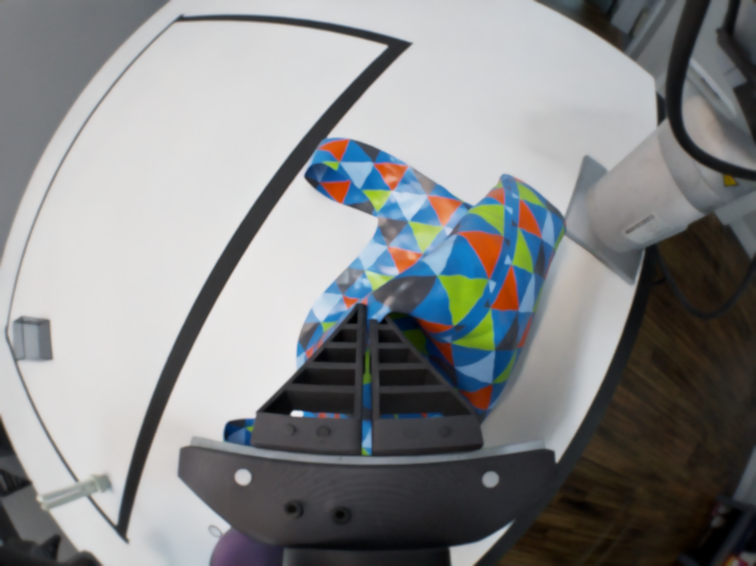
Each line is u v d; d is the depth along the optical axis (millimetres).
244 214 332
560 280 299
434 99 345
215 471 79
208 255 327
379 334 143
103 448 292
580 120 332
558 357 286
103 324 323
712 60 418
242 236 328
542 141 328
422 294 150
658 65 737
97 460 289
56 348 324
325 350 132
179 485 282
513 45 361
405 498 78
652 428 898
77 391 309
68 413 304
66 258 350
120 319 322
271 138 348
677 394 908
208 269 324
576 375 281
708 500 694
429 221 305
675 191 158
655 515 781
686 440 848
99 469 286
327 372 123
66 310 333
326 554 55
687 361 929
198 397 301
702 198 135
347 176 299
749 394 793
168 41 429
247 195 336
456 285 157
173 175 351
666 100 53
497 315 182
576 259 302
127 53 450
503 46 361
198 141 358
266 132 350
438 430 99
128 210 350
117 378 309
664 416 899
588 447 924
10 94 196
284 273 318
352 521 71
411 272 152
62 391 311
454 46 362
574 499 884
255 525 67
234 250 325
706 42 371
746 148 73
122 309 325
